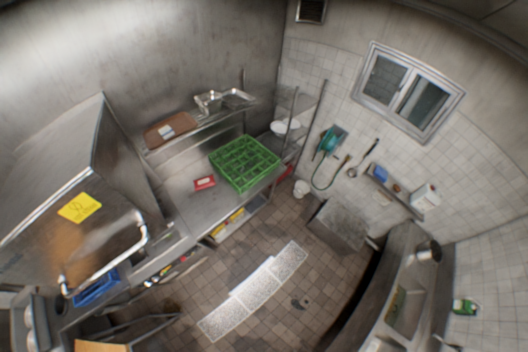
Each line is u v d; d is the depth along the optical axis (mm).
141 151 934
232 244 1676
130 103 684
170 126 873
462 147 442
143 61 588
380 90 2335
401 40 486
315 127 1522
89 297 439
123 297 945
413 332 356
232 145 1507
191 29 641
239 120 1537
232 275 1431
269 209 2003
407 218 1038
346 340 544
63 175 195
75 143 273
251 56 1087
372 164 1145
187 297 1206
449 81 372
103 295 532
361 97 1021
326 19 758
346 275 1377
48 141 291
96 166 251
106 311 656
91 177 231
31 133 266
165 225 566
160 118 908
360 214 1586
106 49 398
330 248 1631
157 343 765
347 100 1080
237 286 1350
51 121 337
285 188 2230
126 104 667
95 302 474
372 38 624
